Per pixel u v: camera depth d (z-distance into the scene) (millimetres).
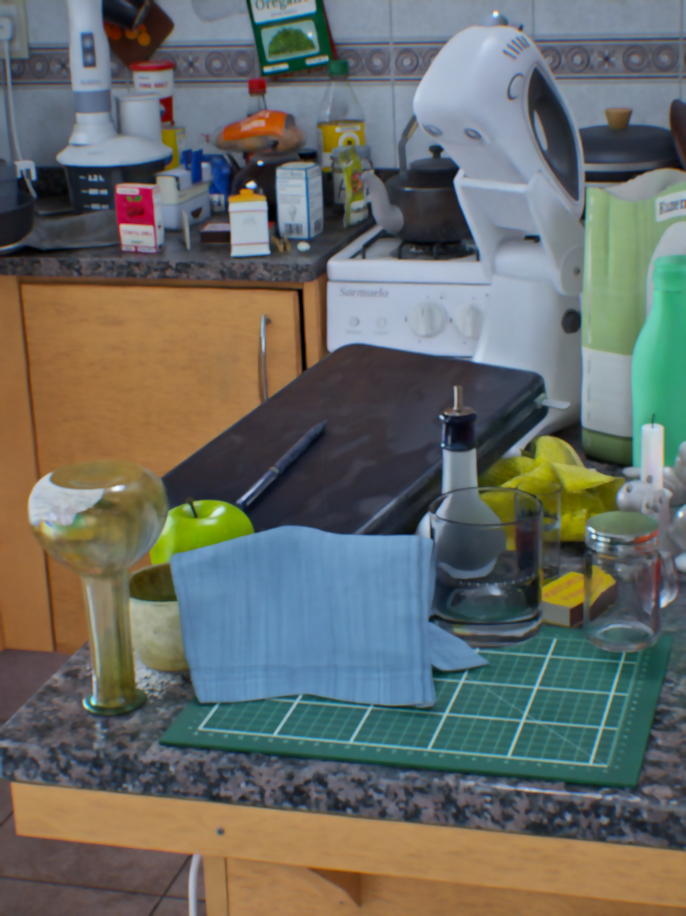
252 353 2787
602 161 2790
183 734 1148
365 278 2746
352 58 3196
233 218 2762
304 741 1132
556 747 1111
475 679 1208
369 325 2764
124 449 2915
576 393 1722
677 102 2827
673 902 1066
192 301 2793
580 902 1391
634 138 2810
